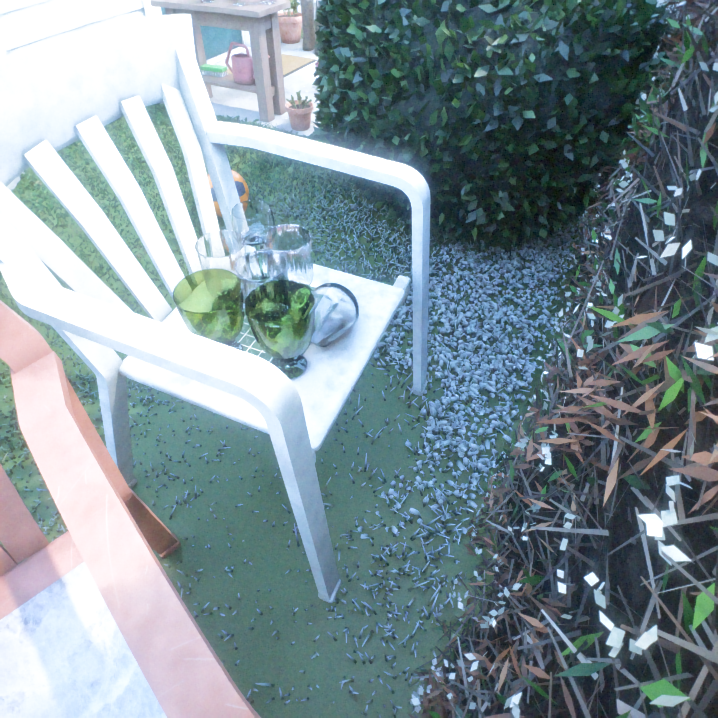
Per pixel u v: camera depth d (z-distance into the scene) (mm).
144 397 1306
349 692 859
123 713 495
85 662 527
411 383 1338
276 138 929
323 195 2011
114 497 426
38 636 542
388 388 1347
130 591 376
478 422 1270
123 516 416
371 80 1361
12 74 603
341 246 1764
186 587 979
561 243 1831
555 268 1723
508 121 1179
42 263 671
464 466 1169
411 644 918
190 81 869
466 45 1164
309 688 853
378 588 984
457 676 761
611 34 1111
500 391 1348
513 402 1323
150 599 373
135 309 1544
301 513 700
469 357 1404
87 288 760
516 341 1460
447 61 1206
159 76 829
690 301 486
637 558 408
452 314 1537
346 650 909
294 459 610
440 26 1162
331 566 900
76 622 555
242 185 1817
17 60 602
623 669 369
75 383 1320
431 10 1197
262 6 2180
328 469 1174
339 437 1236
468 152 1311
